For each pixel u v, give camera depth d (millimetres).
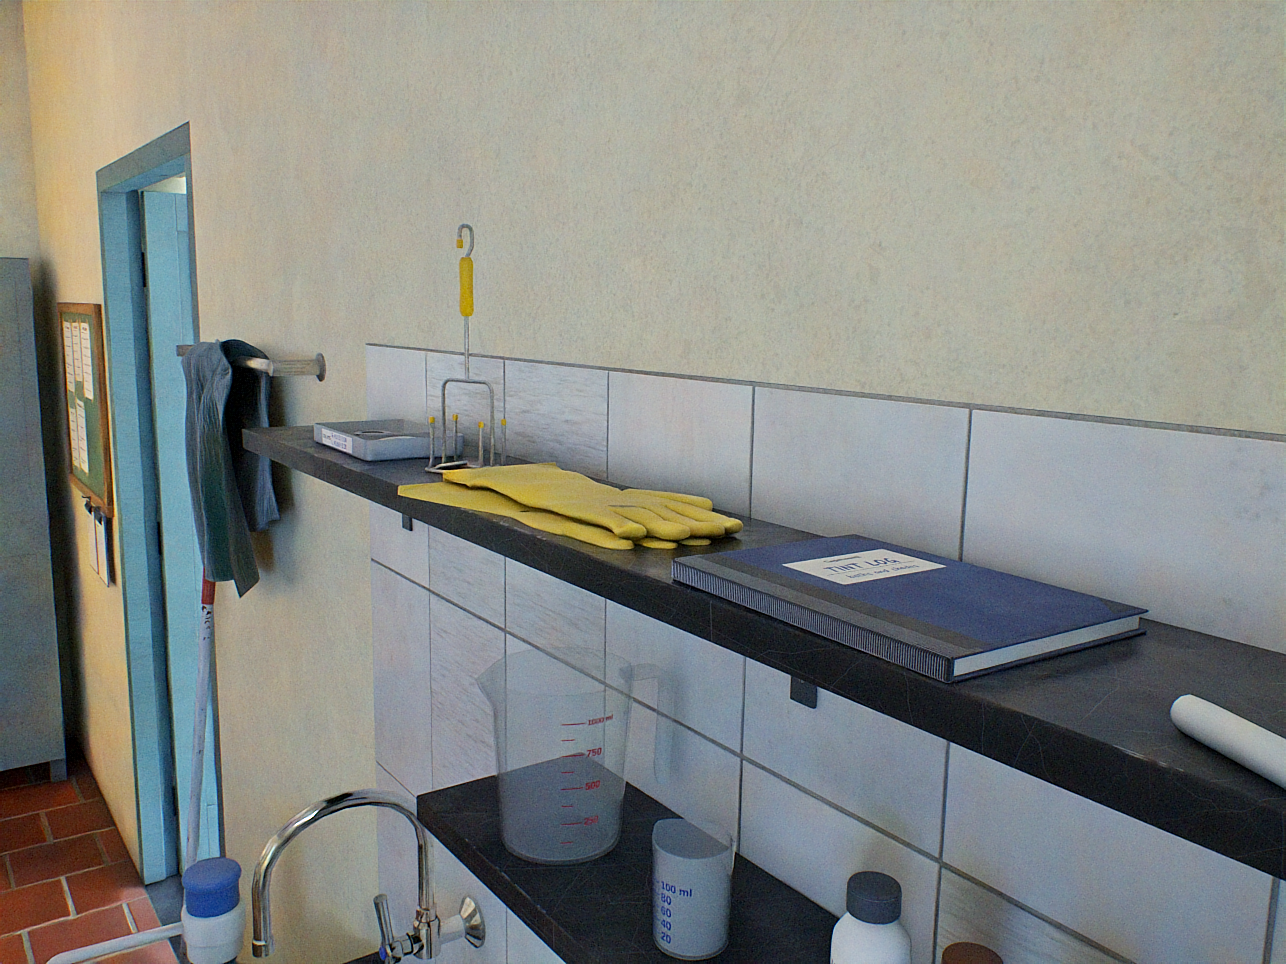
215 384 1747
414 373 1328
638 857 863
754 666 840
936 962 711
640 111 916
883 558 643
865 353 730
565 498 816
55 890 3315
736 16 808
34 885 3342
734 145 821
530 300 1095
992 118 633
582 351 1022
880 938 605
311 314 1645
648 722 967
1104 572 589
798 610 541
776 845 836
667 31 877
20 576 3847
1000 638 489
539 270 1075
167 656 3295
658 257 912
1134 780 394
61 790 3987
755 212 808
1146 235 563
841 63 726
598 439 998
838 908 784
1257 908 536
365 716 1592
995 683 466
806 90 755
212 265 2096
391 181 1357
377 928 1624
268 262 1801
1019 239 625
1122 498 577
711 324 861
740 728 860
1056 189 603
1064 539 608
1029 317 624
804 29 752
